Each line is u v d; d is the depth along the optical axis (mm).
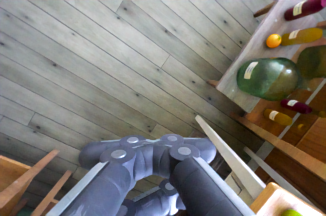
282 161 1067
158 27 925
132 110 1017
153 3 891
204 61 1024
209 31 983
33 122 928
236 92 833
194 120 1113
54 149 979
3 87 859
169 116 1072
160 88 1015
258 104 991
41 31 829
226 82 809
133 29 904
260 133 807
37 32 827
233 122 1175
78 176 1059
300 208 405
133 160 76
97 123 997
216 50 1020
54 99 919
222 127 1168
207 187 58
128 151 80
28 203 1042
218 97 1103
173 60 987
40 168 824
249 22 1015
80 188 55
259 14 962
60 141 983
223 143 690
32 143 956
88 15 849
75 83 918
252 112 997
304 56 967
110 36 892
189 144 91
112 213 55
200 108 1099
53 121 947
